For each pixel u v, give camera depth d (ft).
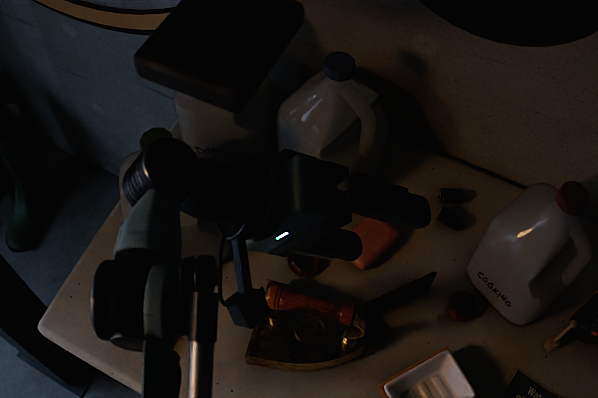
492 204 3.574
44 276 5.911
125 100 5.111
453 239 3.459
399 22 3.141
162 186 1.458
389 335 3.181
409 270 3.364
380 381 3.058
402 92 3.562
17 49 5.264
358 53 3.468
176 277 1.377
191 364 1.234
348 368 3.092
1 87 6.115
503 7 1.292
